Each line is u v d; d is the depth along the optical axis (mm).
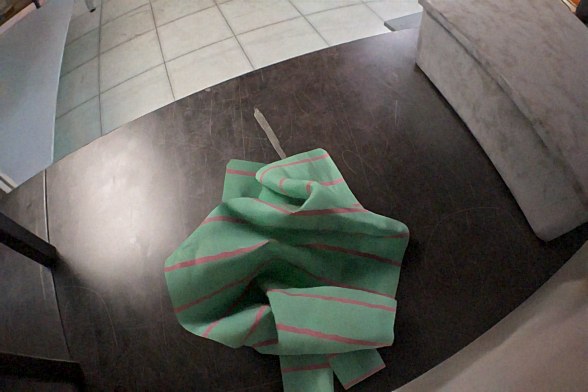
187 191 404
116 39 1411
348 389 306
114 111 1189
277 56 1275
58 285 350
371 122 442
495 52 323
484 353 345
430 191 397
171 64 1285
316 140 430
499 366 265
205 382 309
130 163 424
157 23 1437
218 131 440
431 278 353
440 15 357
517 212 382
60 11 1252
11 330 316
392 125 439
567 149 266
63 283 351
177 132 442
